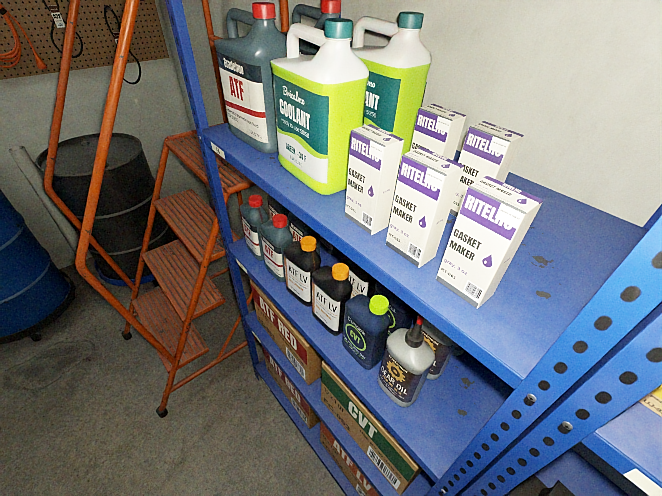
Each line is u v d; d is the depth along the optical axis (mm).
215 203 1013
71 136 1923
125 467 1416
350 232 572
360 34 692
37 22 1590
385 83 632
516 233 369
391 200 548
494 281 431
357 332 759
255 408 1613
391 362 688
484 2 665
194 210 1511
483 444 487
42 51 1651
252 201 947
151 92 2068
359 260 545
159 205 1532
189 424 1551
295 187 675
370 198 529
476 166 542
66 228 2072
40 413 1567
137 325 1204
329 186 640
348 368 815
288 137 659
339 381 948
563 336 321
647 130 561
